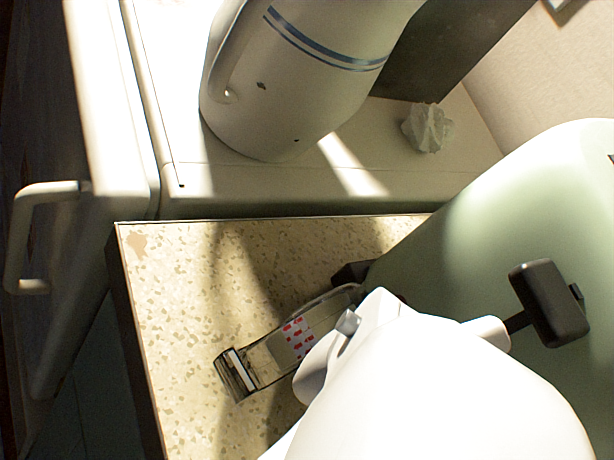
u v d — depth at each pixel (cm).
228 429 29.9
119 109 39.4
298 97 36.1
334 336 7.6
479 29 51.7
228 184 40.5
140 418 30.4
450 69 56.1
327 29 32.8
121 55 43.8
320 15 32.3
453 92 65.6
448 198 53.8
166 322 31.4
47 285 50.7
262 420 31.1
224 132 41.0
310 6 32.1
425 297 30.6
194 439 28.7
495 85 67.4
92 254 40.4
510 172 26.7
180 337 31.3
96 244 39.3
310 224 41.0
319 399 5.2
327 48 33.7
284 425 31.6
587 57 57.6
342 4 31.7
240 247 36.8
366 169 49.6
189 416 29.2
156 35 45.2
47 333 53.9
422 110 53.3
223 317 33.4
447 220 29.7
